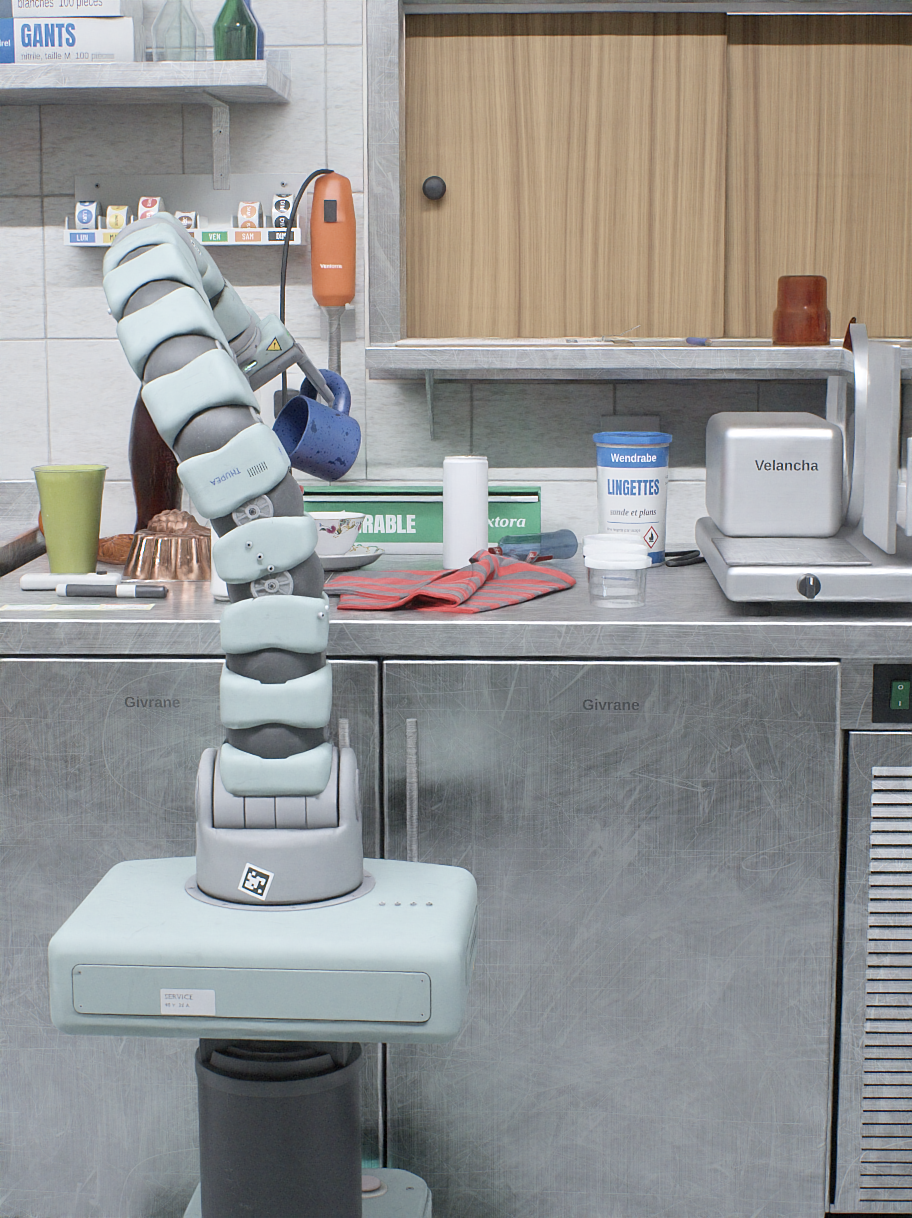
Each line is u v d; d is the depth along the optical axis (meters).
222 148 2.946
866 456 2.467
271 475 1.960
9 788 2.369
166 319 1.994
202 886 2.026
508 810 2.349
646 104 3.020
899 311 3.074
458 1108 2.406
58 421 3.021
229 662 2.009
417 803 2.312
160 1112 2.422
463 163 3.044
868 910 2.401
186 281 2.037
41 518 2.935
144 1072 2.415
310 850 1.986
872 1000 2.419
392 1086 2.405
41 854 2.380
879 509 2.369
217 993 1.897
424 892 2.035
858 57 3.020
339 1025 1.895
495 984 2.381
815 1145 2.396
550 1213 2.422
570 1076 2.395
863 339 2.505
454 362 2.811
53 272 2.988
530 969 2.377
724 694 2.318
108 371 3.007
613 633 2.308
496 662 2.324
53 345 3.005
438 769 2.345
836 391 2.739
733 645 2.304
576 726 2.331
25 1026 2.413
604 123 3.026
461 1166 2.417
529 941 2.372
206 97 2.791
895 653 2.298
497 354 2.807
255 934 1.906
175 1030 1.909
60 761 2.362
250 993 1.895
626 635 2.307
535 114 3.029
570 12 3.033
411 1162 2.419
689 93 3.015
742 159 3.050
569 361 2.804
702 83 3.012
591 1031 2.385
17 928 2.395
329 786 2.005
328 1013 1.892
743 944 2.362
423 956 1.881
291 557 1.969
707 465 2.710
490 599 2.432
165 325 1.991
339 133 2.941
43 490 2.637
